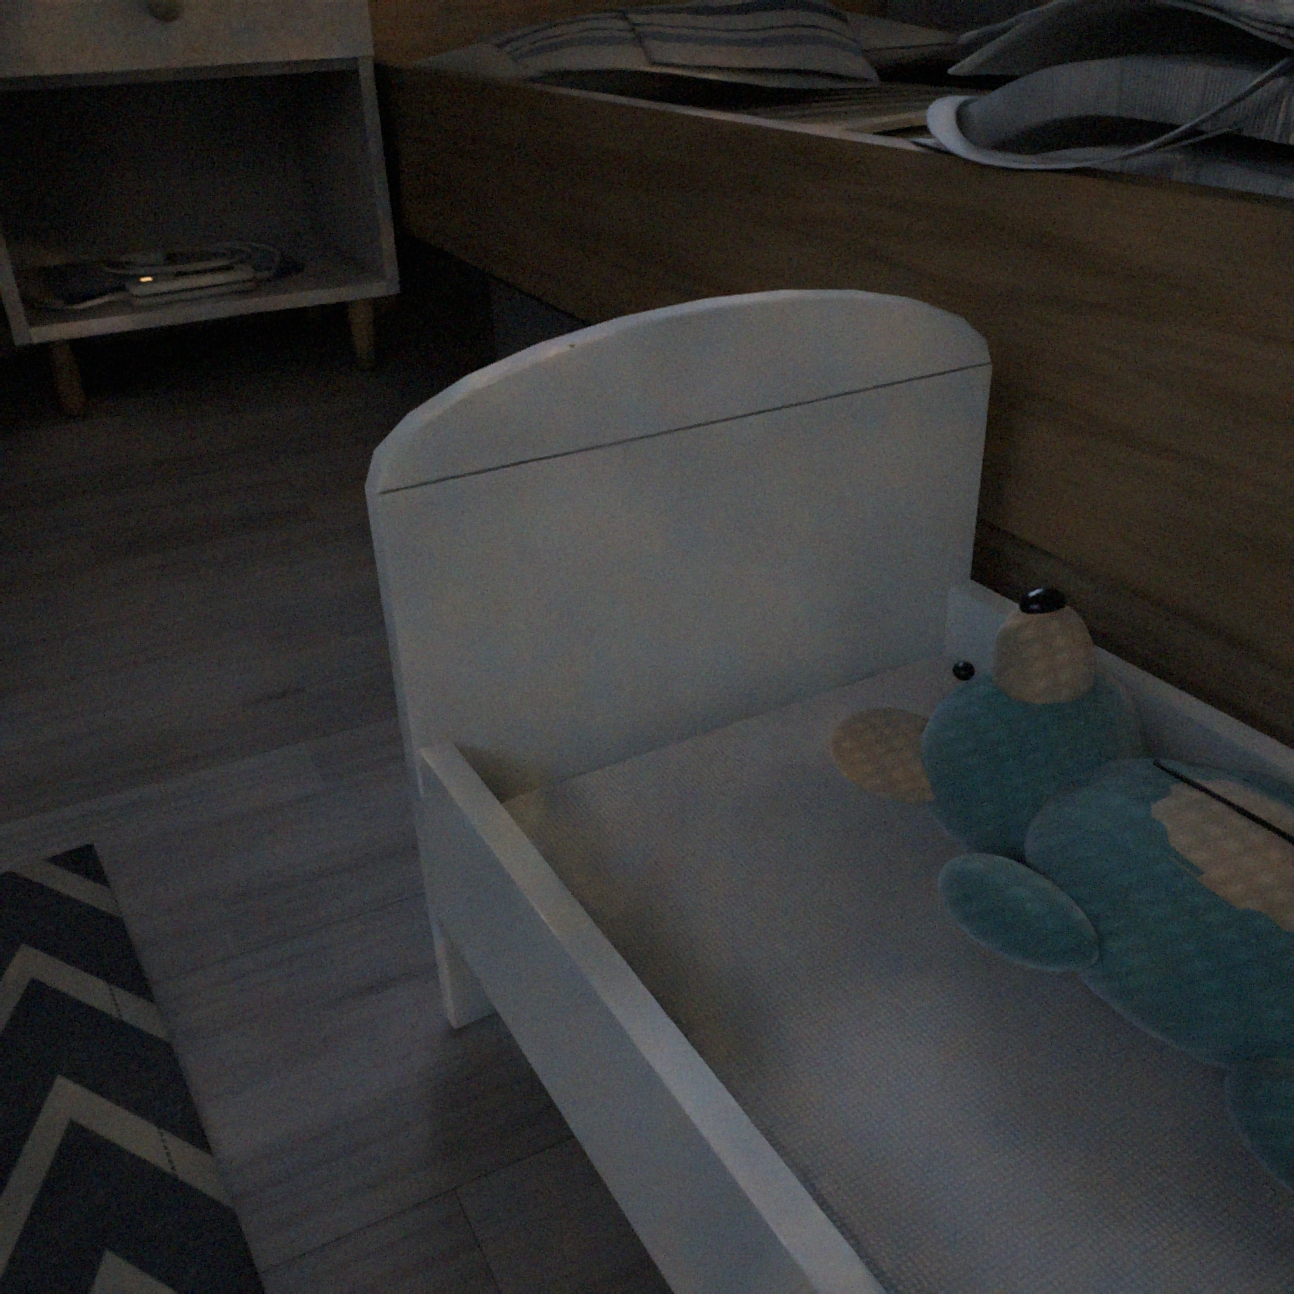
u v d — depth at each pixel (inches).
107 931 26.53
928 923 18.25
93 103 64.85
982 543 30.15
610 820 20.69
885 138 28.82
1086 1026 16.41
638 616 21.96
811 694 24.94
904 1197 14.24
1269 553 21.48
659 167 37.18
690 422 20.80
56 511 48.19
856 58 62.03
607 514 20.75
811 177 30.55
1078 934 14.88
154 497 49.19
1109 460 24.20
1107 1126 15.01
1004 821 17.38
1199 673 25.13
